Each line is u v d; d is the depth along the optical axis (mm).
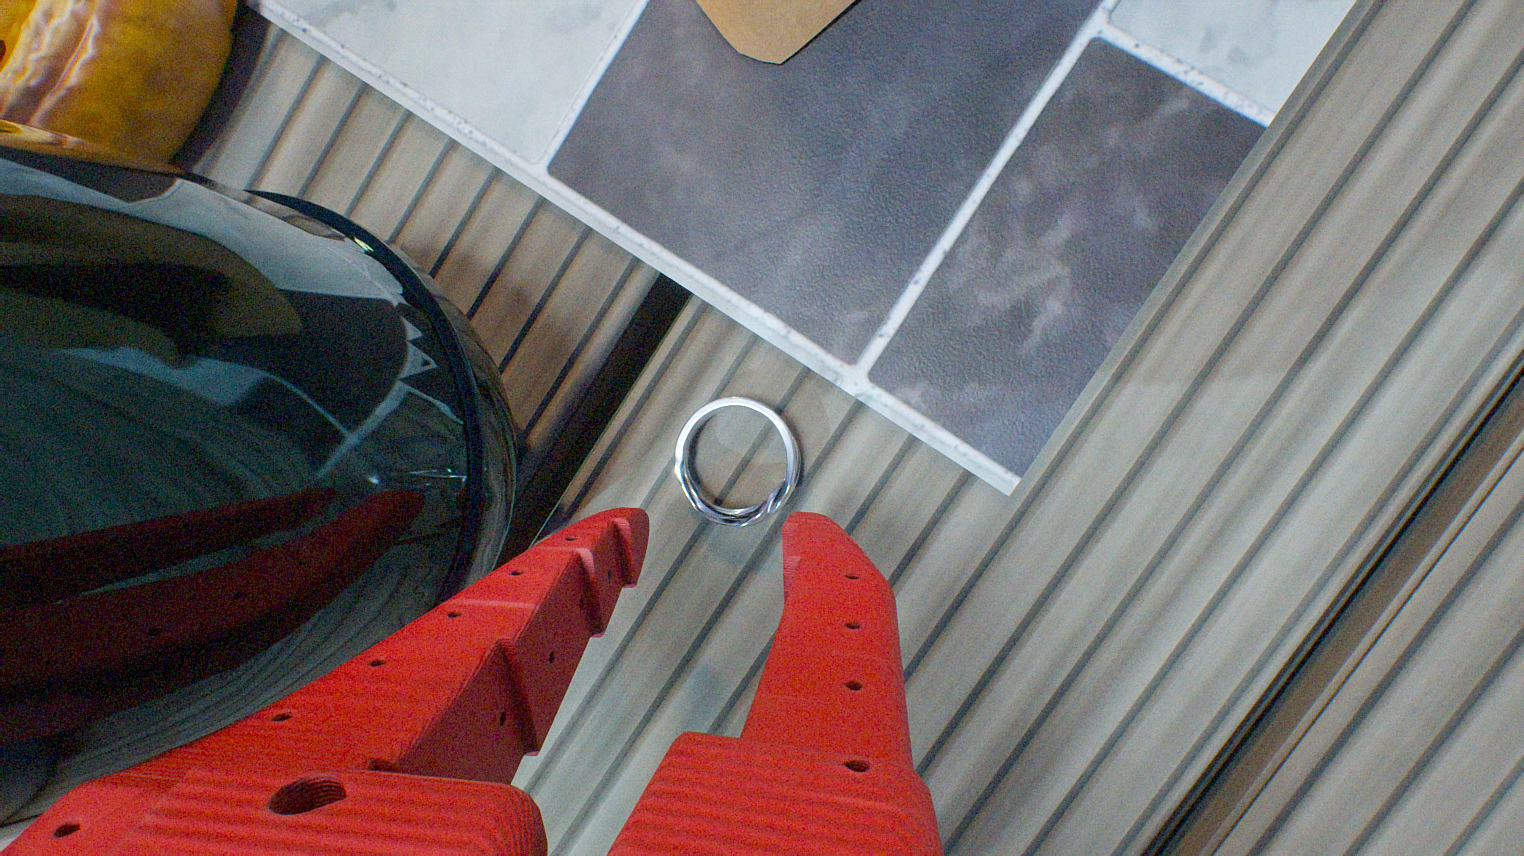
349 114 154
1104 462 130
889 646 80
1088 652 131
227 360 73
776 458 139
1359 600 132
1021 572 132
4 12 134
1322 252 125
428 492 100
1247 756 134
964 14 132
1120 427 130
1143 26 128
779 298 137
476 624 86
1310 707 127
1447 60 122
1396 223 123
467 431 110
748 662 140
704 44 140
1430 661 122
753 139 138
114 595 63
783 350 137
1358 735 124
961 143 132
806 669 76
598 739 144
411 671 78
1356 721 124
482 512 110
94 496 61
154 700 71
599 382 151
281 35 156
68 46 133
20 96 134
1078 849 131
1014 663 132
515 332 148
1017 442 131
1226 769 136
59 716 63
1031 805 132
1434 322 122
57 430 59
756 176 138
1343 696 124
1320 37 123
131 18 135
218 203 86
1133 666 129
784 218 137
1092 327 129
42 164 69
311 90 155
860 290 135
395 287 107
